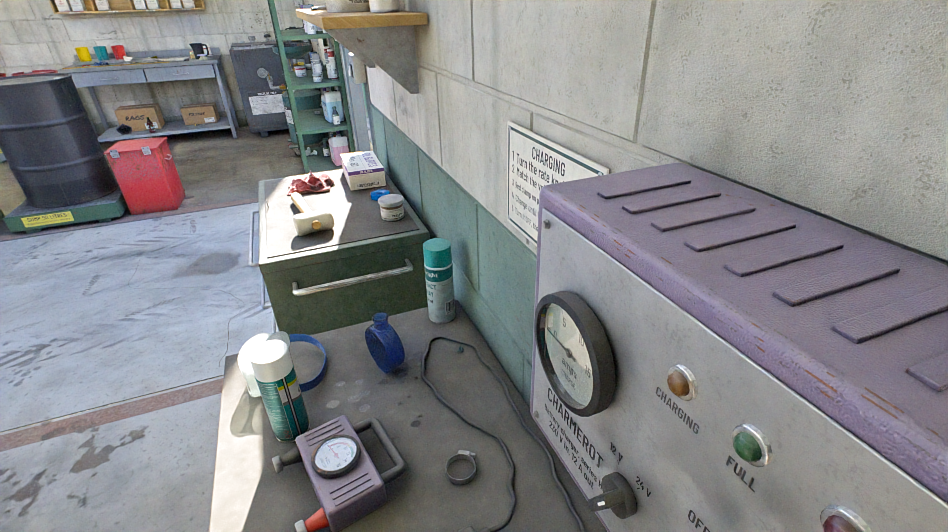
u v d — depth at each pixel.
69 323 2.539
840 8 0.288
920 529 0.163
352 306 1.335
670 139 0.438
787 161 0.339
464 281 1.163
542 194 0.375
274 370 0.769
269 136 5.882
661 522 0.310
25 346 2.377
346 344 1.085
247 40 5.945
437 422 0.882
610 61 0.494
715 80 0.381
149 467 1.743
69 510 1.603
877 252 0.270
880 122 0.281
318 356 1.051
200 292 2.779
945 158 0.256
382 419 0.891
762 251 0.274
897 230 0.284
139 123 5.585
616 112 0.502
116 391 2.088
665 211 0.326
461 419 0.887
